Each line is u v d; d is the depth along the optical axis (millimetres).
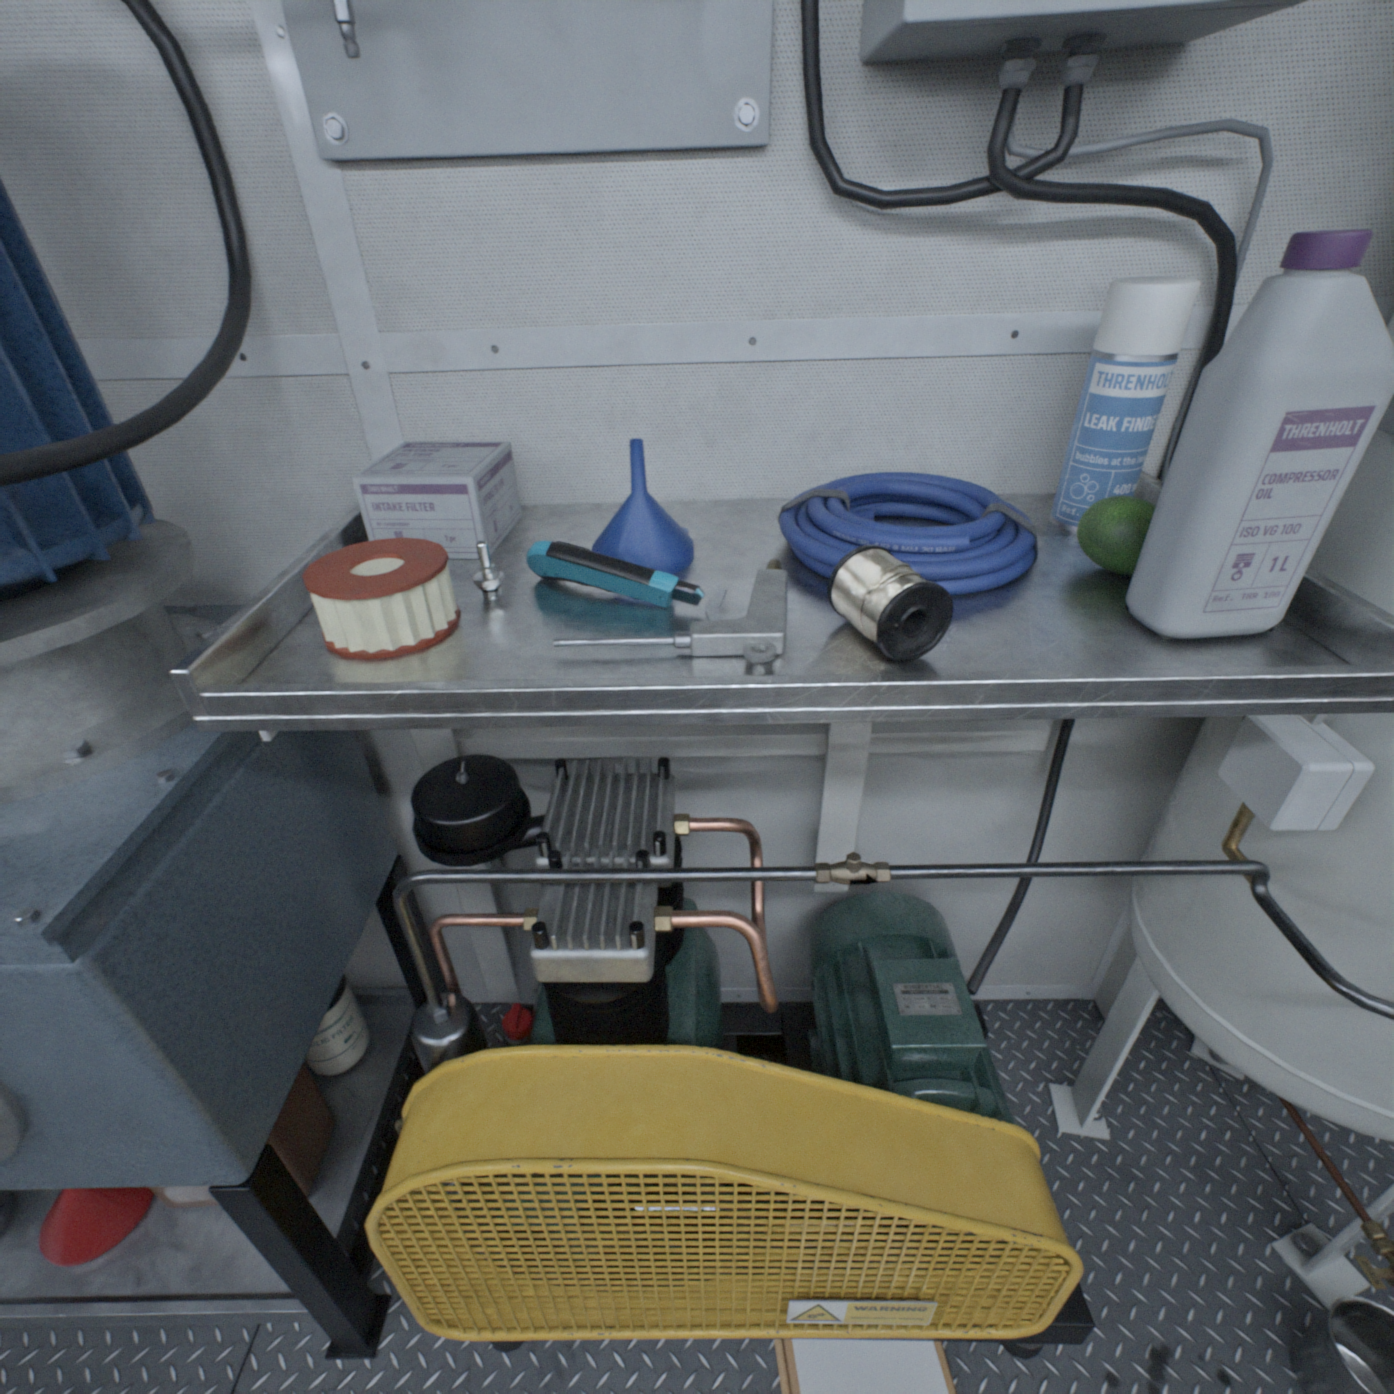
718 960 1014
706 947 979
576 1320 833
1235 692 443
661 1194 630
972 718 455
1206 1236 977
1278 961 705
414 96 594
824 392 729
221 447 766
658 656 510
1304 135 616
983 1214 672
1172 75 595
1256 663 481
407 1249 708
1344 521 598
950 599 480
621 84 588
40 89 610
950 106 606
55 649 567
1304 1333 897
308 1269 772
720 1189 629
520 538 700
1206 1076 1150
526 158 628
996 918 1156
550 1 562
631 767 995
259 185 642
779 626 504
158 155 632
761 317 693
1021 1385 861
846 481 683
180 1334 923
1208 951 772
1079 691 444
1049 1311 758
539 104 596
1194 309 683
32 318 510
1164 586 494
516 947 1203
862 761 891
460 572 639
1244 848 712
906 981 865
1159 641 508
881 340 700
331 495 793
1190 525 468
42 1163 644
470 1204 653
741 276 675
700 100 593
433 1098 691
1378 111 608
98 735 592
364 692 451
